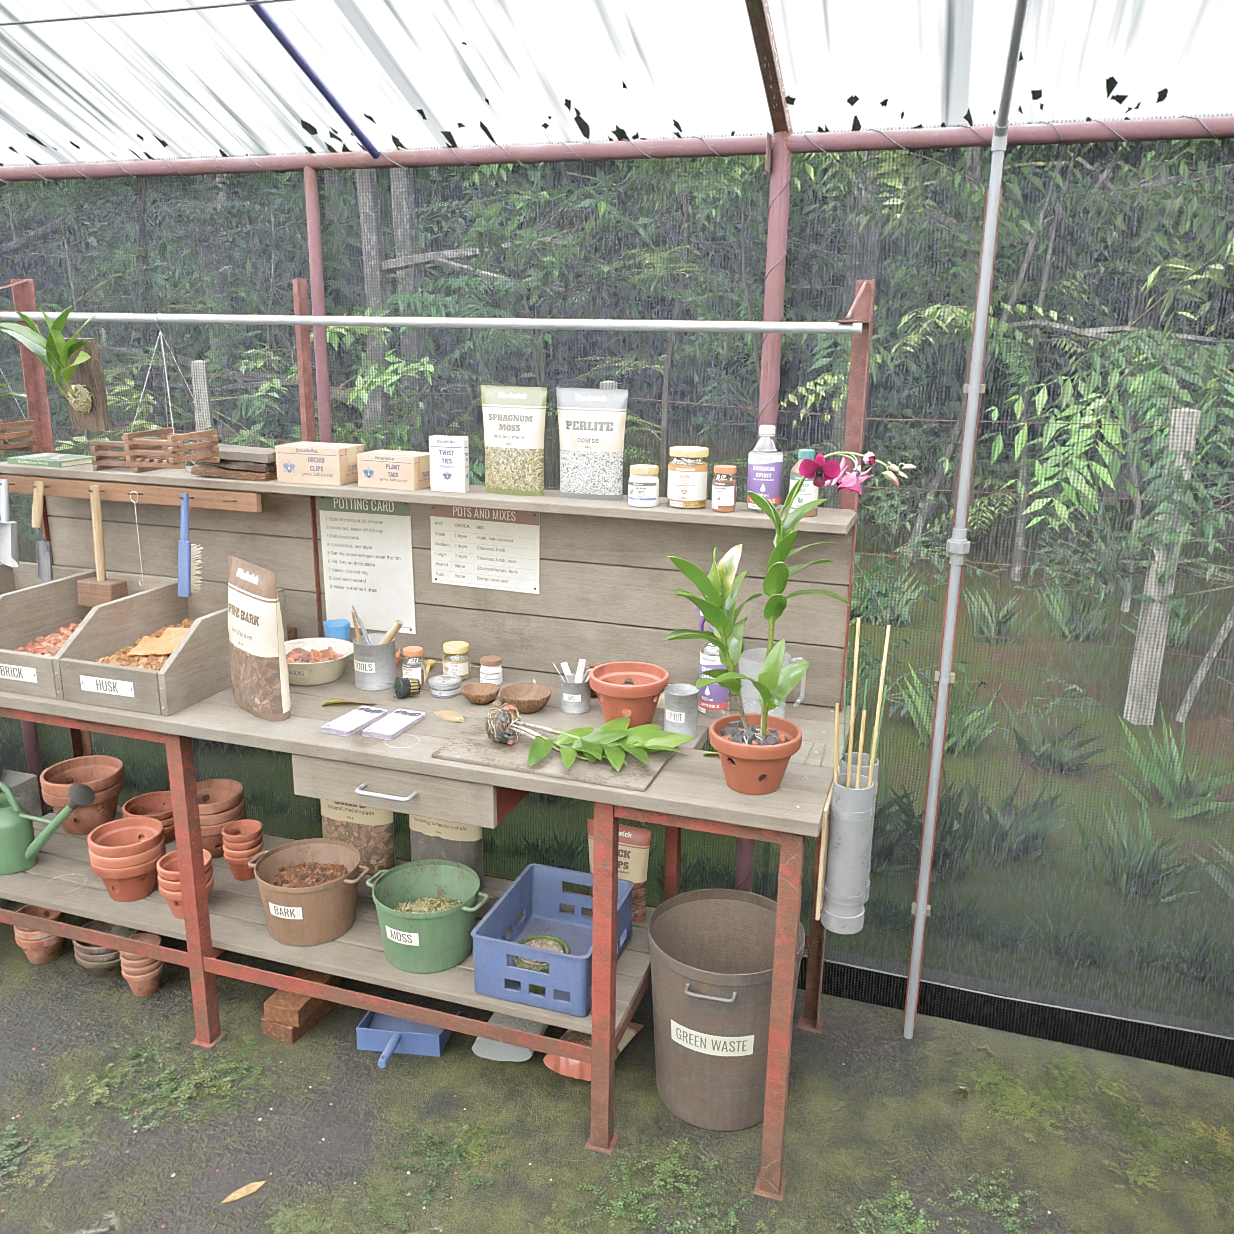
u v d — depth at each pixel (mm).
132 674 2367
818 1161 2257
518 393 2448
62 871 2864
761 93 2244
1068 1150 2298
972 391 2230
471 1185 2181
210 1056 2550
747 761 1972
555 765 2111
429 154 2551
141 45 2393
